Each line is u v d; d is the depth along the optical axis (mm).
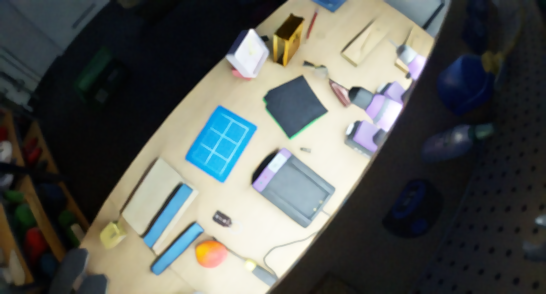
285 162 569
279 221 565
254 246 550
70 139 1538
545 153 117
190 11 1811
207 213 568
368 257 250
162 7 1833
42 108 1618
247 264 516
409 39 676
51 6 1260
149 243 518
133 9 1856
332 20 708
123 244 541
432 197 204
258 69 619
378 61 672
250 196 579
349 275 245
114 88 1571
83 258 448
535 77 165
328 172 593
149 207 557
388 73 663
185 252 543
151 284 516
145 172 591
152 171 580
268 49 677
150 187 570
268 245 551
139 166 595
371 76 659
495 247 135
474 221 191
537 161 127
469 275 146
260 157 602
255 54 614
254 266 517
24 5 931
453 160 277
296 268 249
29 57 1344
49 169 1343
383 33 677
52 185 1191
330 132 618
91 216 1394
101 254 528
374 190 269
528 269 78
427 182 220
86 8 1697
